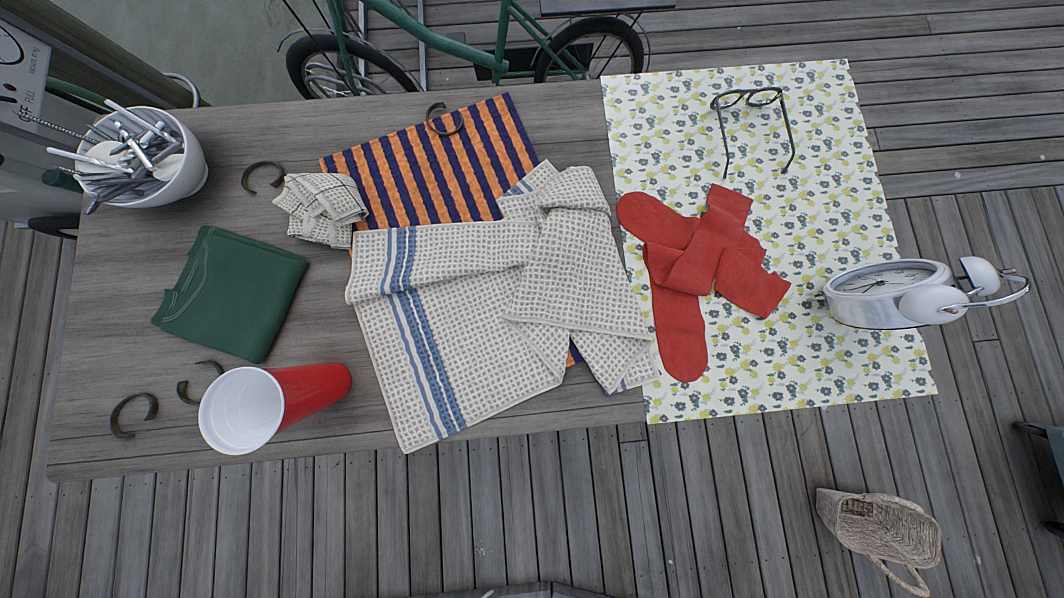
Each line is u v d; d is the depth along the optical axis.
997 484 1.195
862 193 0.444
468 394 0.388
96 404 0.386
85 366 0.393
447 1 1.487
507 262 0.397
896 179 1.381
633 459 1.189
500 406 0.389
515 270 0.410
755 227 0.434
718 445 1.202
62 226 1.016
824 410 1.227
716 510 1.167
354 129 0.448
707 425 1.212
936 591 1.137
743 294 0.414
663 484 1.177
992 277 0.282
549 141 0.449
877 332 0.414
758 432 1.210
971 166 1.398
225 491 1.151
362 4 1.441
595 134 0.452
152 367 0.394
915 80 1.460
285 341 0.401
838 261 0.428
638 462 1.188
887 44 1.488
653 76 0.467
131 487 1.147
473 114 0.450
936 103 1.443
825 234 0.434
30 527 1.123
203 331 0.392
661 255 0.409
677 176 0.443
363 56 0.940
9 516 1.127
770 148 0.452
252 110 0.450
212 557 1.118
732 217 0.426
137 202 0.370
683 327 0.404
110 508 1.137
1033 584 1.144
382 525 1.142
